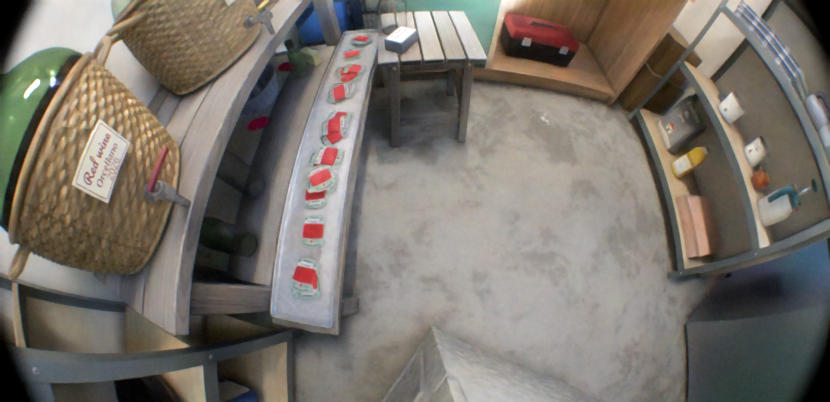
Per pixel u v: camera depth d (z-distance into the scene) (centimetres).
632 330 71.8
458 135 99.5
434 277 84.1
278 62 86.3
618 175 98.1
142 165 20.2
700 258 68.8
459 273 84.4
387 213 92.5
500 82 117.4
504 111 110.0
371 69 79.1
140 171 19.9
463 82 73.1
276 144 70.3
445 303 80.8
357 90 76.3
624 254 84.3
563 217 91.1
